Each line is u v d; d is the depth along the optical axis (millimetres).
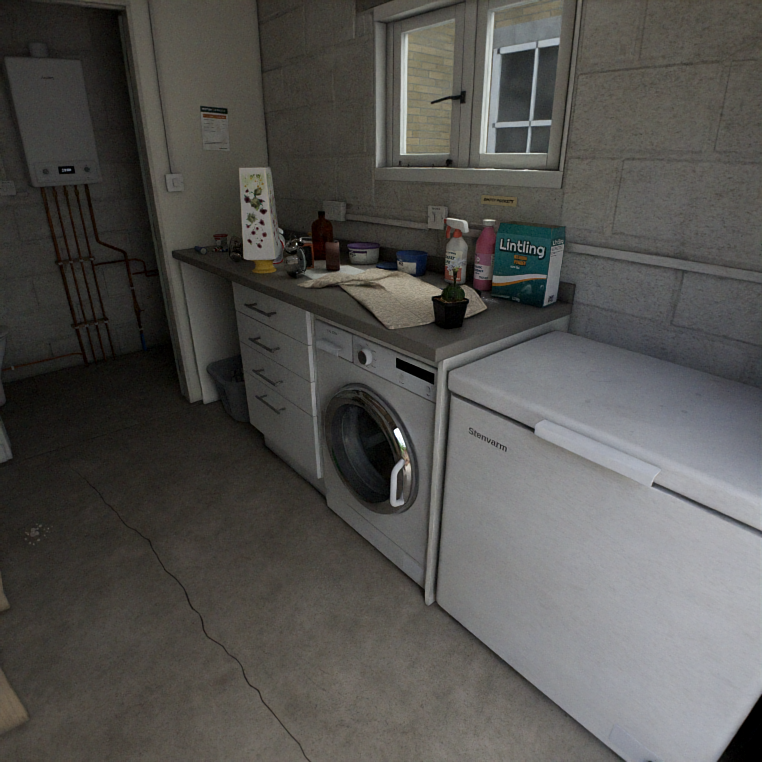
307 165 2414
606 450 880
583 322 1511
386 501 1532
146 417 2706
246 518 1936
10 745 1119
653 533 871
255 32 2405
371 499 1611
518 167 1593
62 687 1270
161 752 1129
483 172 1636
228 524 1903
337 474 1830
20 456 2332
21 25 2578
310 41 2130
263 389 2099
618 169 1300
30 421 2657
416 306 1455
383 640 1432
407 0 1662
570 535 1024
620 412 974
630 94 1214
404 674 1331
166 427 2603
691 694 890
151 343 3714
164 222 2438
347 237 2326
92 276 3289
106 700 1244
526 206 1550
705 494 775
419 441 1383
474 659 1371
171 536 1837
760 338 1145
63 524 1886
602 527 955
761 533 733
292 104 2370
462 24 1590
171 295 2581
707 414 963
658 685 945
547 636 1161
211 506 2003
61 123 2659
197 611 1523
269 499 2048
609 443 890
